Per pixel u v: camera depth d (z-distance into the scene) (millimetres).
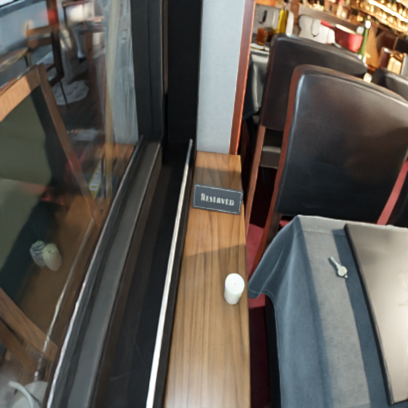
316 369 303
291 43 816
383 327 306
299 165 639
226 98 685
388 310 324
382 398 247
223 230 588
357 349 299
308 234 442
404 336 291
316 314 341
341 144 597
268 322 671
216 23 567
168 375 375
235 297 449
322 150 611
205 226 592
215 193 614
